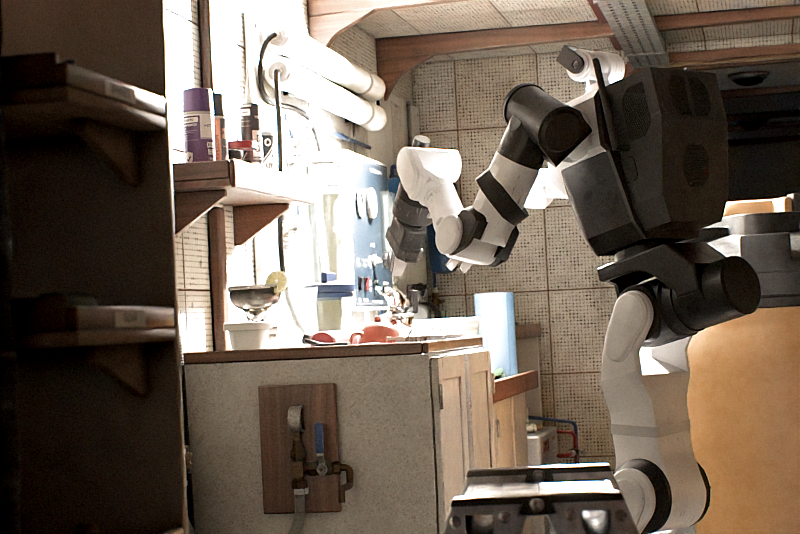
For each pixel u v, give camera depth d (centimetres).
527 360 644.3
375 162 521.8
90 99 178.7
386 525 355.1
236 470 361.5
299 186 415.3
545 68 647.2
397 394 355.1
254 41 443.3
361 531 356.1
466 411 383.9
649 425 335.8
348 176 469.6
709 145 335.9
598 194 336.1
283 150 465.0
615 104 334.6
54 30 204.2
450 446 365.9
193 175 366.4
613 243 337.3
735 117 877.2
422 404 354.0
